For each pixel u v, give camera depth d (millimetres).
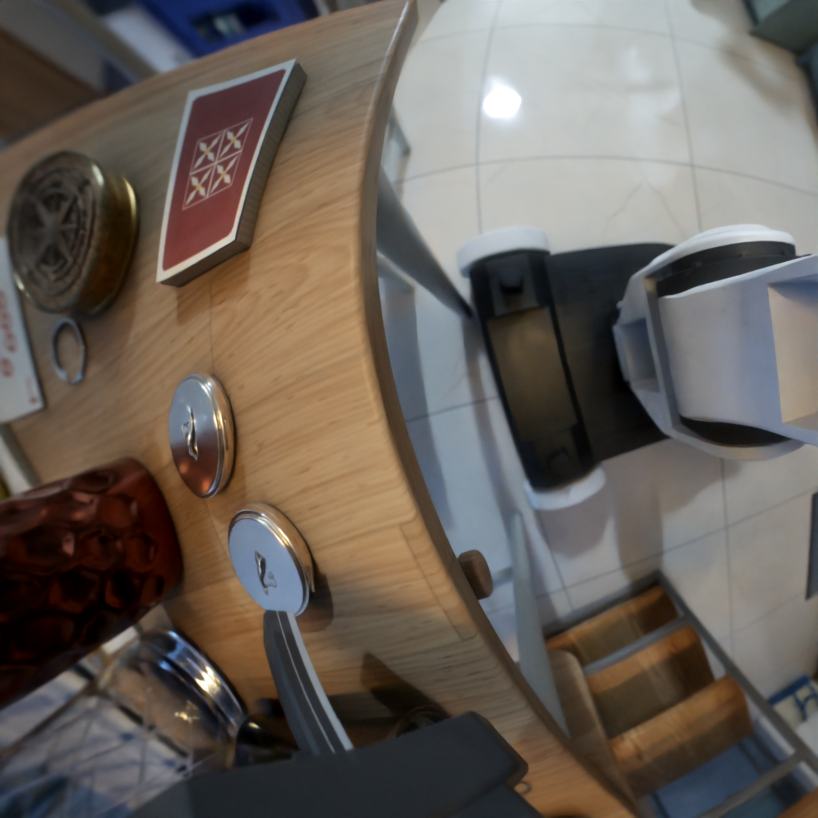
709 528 1161
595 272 609
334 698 86
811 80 811
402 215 165
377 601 97
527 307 535
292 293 55
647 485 998
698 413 267
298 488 72
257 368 53
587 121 601
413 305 574
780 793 990
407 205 483
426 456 680
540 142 575
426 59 278
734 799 432
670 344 265
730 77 696
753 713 1817
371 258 77
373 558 94
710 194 822
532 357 584
